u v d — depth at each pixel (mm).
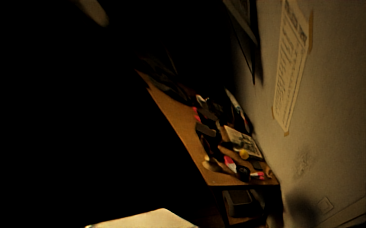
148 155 1222
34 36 818
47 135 1028
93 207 916
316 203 634
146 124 1075
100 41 316
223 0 535
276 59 564
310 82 469
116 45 372
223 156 683
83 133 1050
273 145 779
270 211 1217
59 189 915
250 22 598
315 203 640
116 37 366
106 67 889
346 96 391
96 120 1016
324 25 406
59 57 855
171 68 817
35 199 869
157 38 764
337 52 391
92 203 924
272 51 570
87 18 311
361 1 345
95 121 1018
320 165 534
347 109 396
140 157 1191
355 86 371
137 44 787
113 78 915
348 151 424
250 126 938
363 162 399
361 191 431
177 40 888
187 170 1327
